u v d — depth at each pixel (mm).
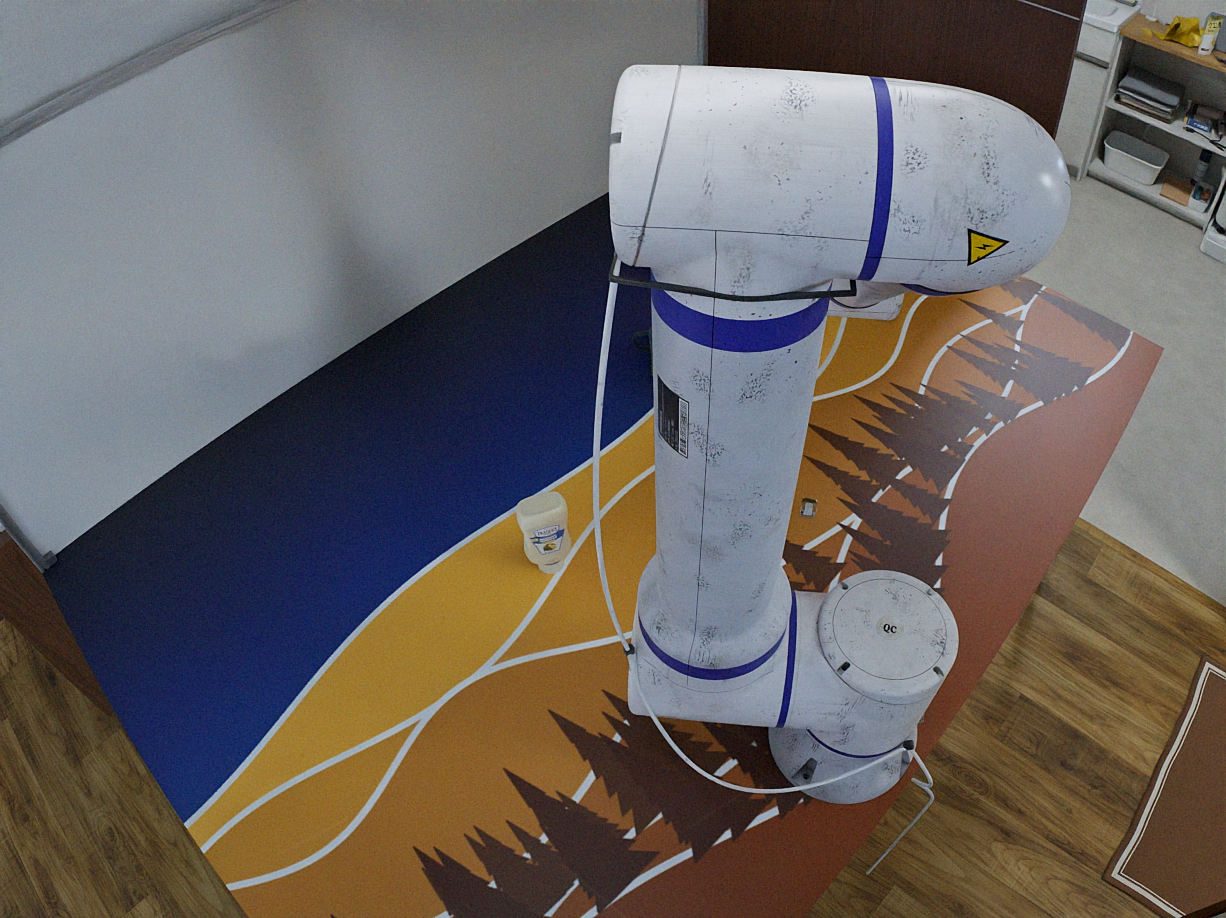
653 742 1071
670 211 430
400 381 1583
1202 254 3140
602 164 1943
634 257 466
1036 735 1814
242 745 1087
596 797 1023
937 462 1364
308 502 1389
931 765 1799
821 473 1365
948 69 1681
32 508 1259
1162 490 2280
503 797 1029
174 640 1209
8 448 1175
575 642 1182
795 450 601
